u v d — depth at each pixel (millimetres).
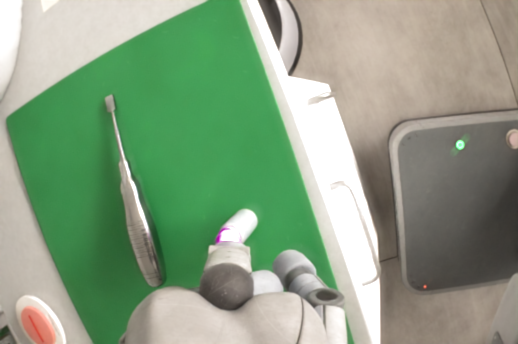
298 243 365
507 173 884
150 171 386
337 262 363
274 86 342
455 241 955
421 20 1080
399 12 1092
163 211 392
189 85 358
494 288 1192
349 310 370
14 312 505
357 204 469
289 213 361
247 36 335
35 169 426
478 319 1227
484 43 1043
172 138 373
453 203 937
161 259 382
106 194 405
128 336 138
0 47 366
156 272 377
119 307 436
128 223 374
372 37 1131
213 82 352
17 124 420
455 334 1260
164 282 385
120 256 418
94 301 445
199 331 132
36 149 419
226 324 139
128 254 415
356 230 675
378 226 1252
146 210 380
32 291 479
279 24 995
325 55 1179
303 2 1156
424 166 938
